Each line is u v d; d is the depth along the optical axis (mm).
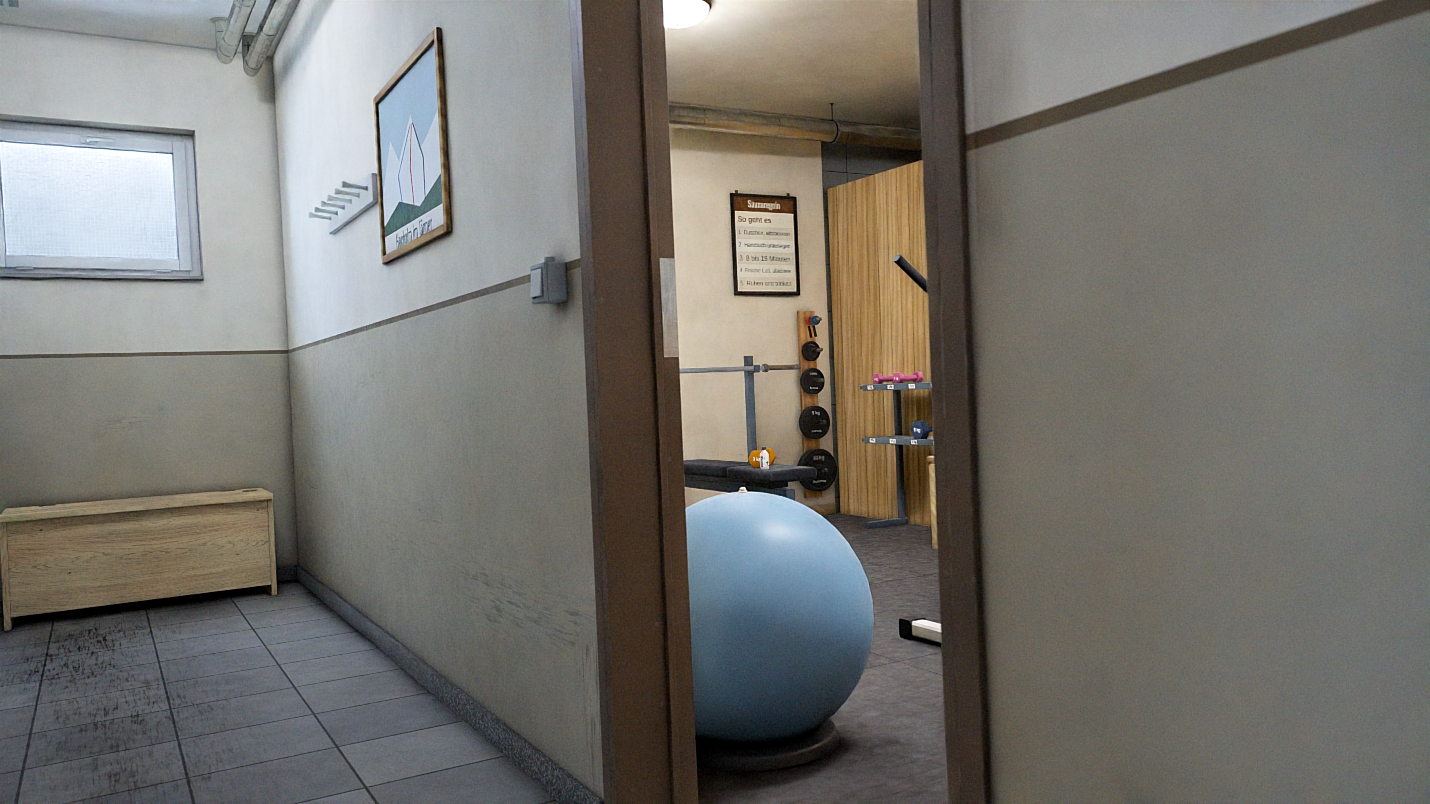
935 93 1148
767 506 2447
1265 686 865
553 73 2107
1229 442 882
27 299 4642
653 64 2022
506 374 2433
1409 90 754
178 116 4939
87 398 4749
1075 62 1000
